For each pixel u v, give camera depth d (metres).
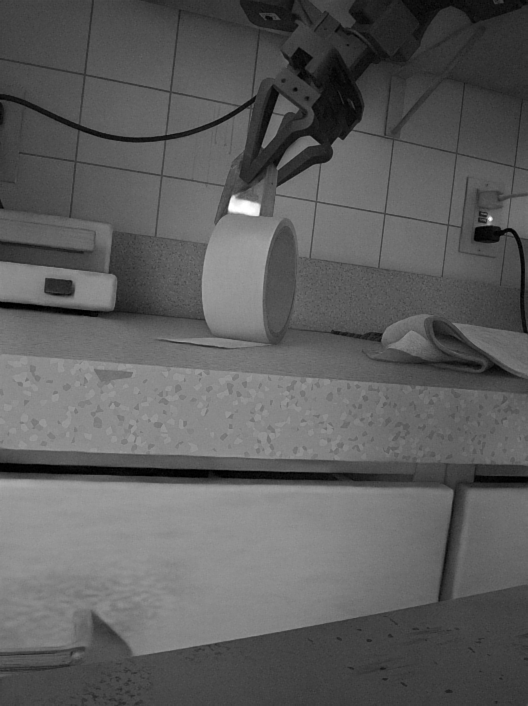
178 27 0.784
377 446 0.251
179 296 0.804
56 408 0.212
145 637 0.259
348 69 0.494
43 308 0.627
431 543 0.298
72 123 0.680
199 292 0.811
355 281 0.876
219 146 0.815
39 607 0.245
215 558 0.265
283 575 0.276
